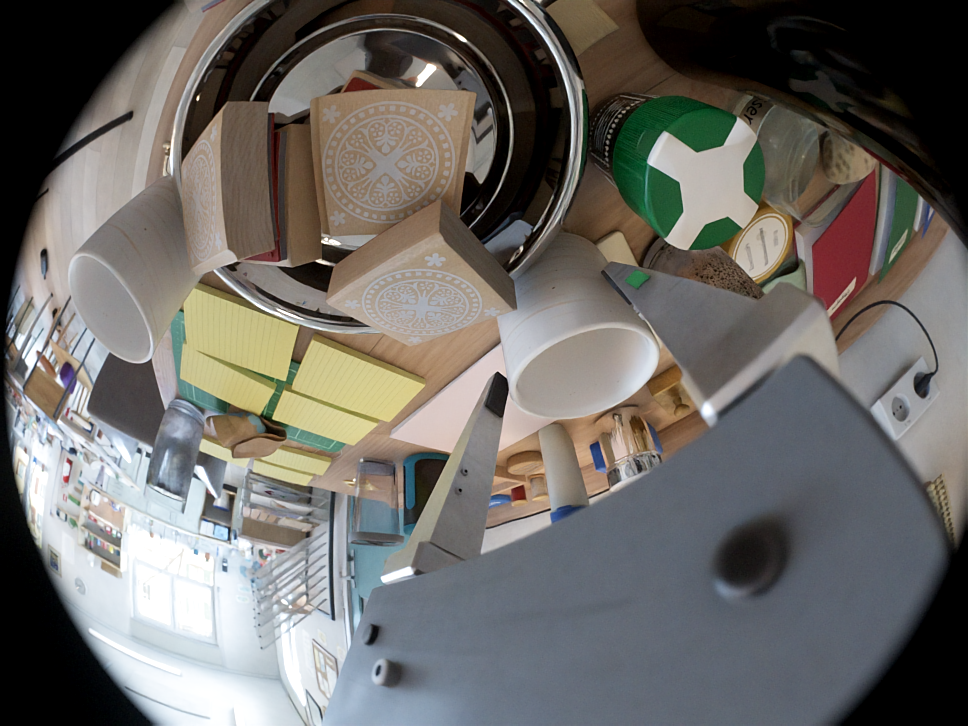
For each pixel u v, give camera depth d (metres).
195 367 0.204
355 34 0.068
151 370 0.714
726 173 0.080
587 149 0.103
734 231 0.102
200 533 2.351
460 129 0.085
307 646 1.423
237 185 0.063
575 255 0.152
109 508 1.419
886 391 0.196
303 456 0.381
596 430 0.400
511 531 0.664
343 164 0.087
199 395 0.248
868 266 0.175
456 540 0.088
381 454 0.411
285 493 1.416
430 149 0.089
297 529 1.758
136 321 0.094
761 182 0.080
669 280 0.072
